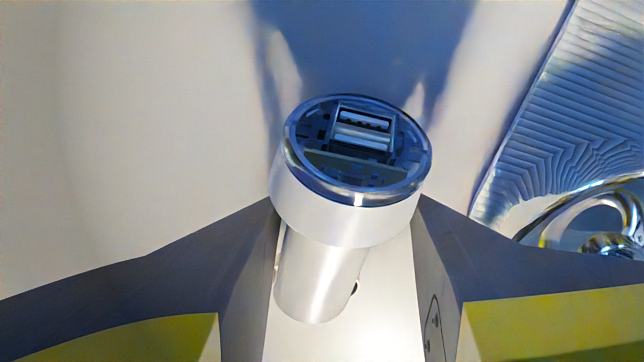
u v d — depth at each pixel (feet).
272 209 0.337
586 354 0.196
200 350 0.166
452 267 0.256
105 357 0.164
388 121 0.367
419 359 0.517
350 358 0.497
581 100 0.415
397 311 0.481
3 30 0.314
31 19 0.314
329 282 0.354
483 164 0.432
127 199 0.377
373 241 0.313
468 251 0.280
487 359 0.184
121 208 0.379
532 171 0.426
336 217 0.293
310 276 0.347
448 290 0.243
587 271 0.261
